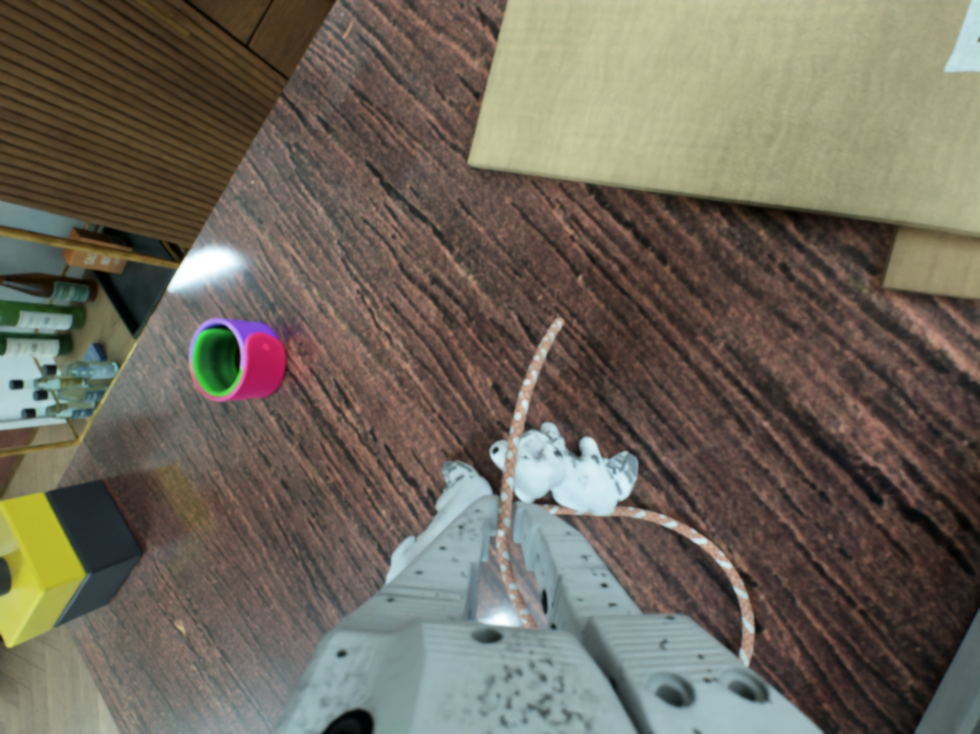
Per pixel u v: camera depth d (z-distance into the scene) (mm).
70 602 268
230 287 248
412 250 202
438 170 196
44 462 1809
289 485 236
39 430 1815
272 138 232
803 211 143
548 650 56
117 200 821
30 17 574
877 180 132
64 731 1835
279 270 233
